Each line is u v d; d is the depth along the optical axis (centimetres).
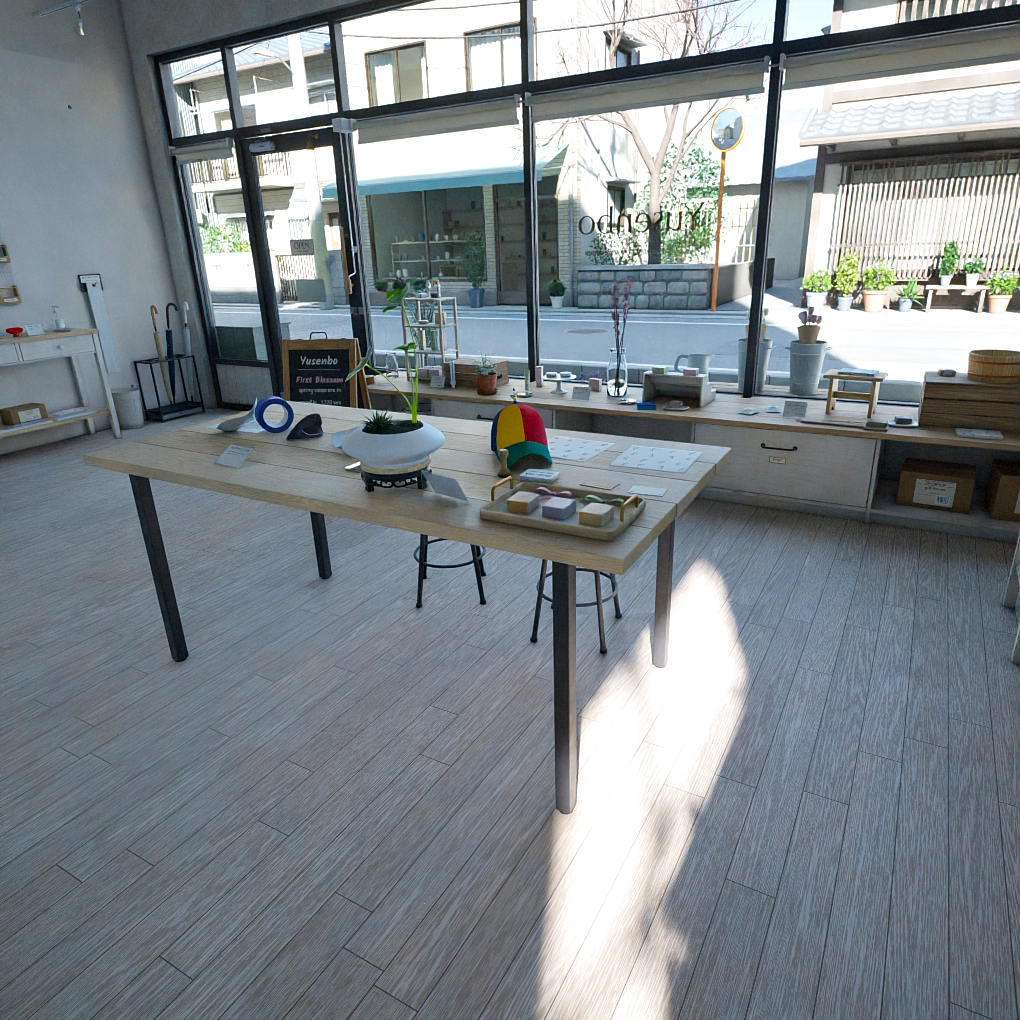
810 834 164.5
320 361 399.1
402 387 462.6
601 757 191.4
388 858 162.2
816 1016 126.3
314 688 226.0
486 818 172.5
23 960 141.6
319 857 163.1
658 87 373.6
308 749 198.5
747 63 353.6
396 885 155.2
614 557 136.3
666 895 150.6
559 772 168.8
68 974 138.5
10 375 508.6
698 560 305.4
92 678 235.6
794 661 231.1
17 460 495.4
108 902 153.7
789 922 143.7
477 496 171.7
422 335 476.2
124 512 387.3
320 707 216.5
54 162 512.9
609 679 225.1
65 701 223.9
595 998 130.7
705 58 359.4
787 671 226.0
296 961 139.4
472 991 132.7
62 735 208.0
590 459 197.4
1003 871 153.4
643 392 394.4
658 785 180.9
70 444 532.9
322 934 144.7
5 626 271.1
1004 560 295.4
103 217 548.4
